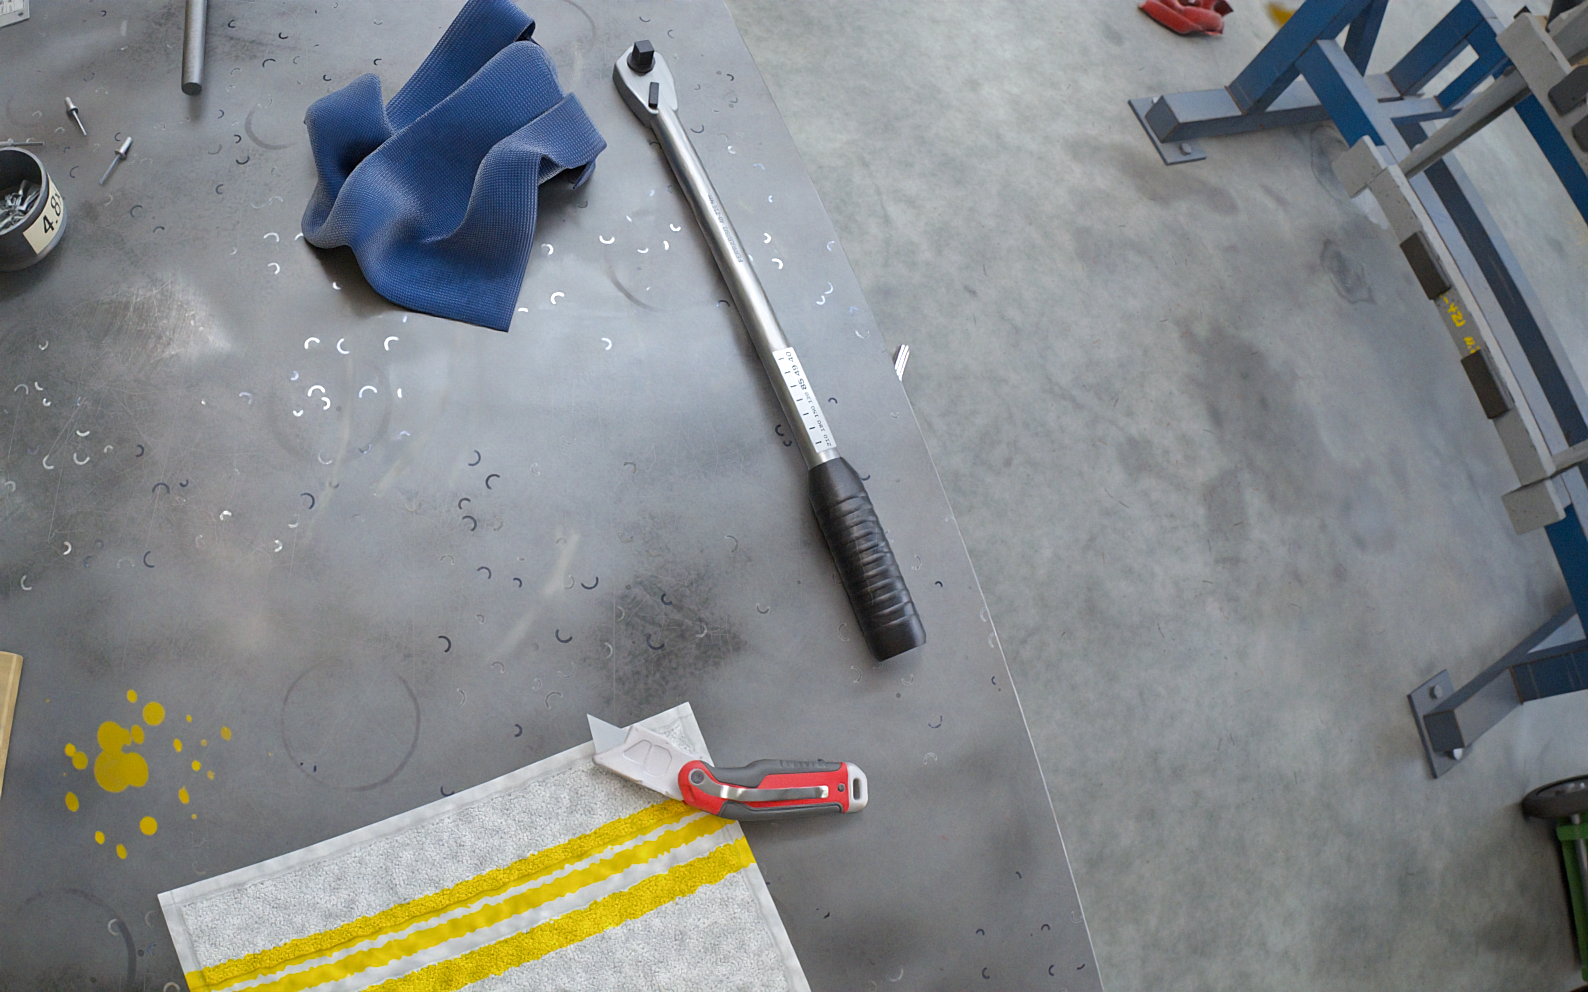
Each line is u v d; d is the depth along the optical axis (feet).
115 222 2.131
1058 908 1.583
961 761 1.707
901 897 1.600
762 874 1.620
